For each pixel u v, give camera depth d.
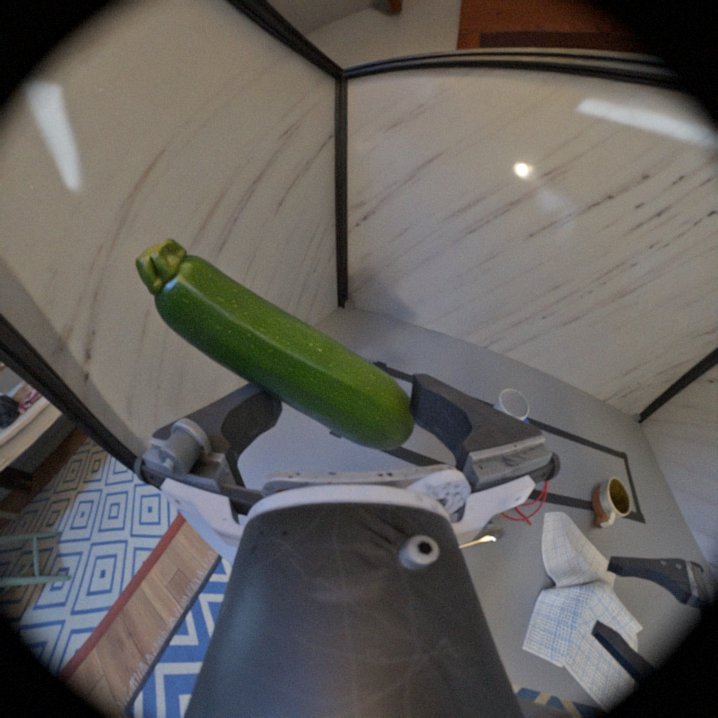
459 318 0.692
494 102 0.200
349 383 0.116
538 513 0.289
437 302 0.699
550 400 0.521
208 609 0.403
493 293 0.581
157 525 0.662
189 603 0.394
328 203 0.583
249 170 0.310
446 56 0.150
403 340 0.723
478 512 0.051
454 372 0.620
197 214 0.272
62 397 0.113
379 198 0.566
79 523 0.425
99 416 0.189
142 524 0.624
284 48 0.134
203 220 0.290
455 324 0.712
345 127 0.415
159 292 0.065
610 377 0.424
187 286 0.068
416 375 0.141
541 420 0.474
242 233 0.386
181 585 0.454
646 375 0.304
